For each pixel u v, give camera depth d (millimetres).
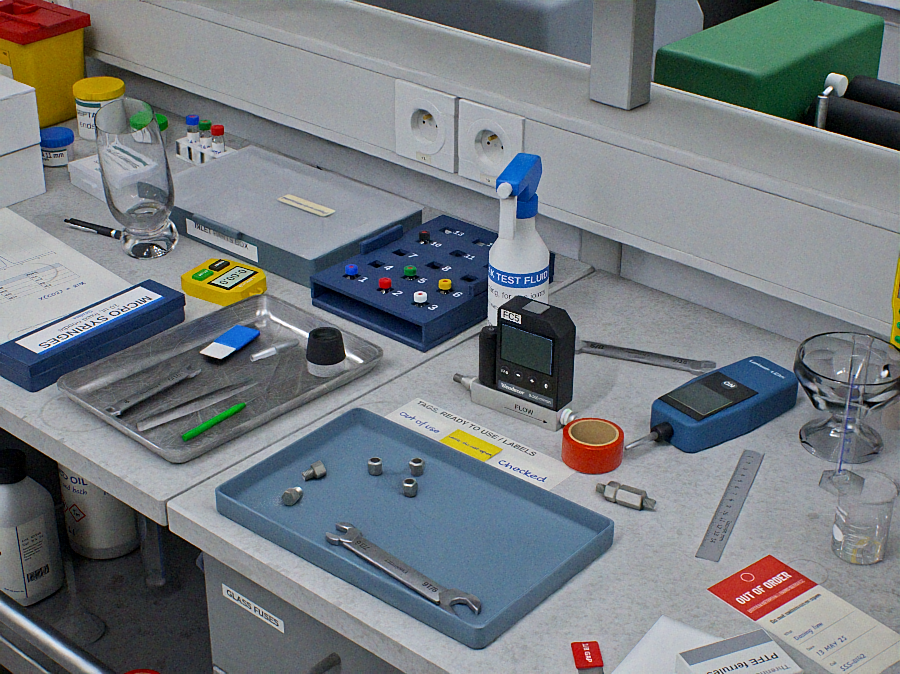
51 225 1725
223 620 1324
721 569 1185
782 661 1066
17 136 1742
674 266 1577
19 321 1525
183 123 2003
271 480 1281
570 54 1922
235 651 1329
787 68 1622
